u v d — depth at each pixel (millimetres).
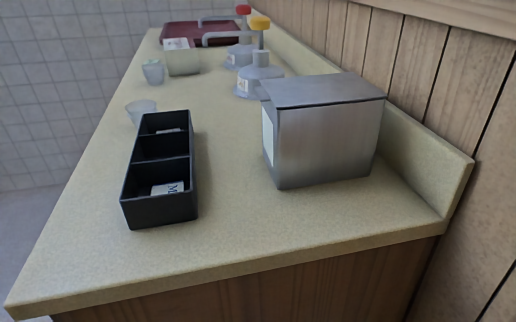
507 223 324
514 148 306
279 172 427
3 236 1565
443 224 396
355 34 579
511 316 334
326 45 715
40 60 1551
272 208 413
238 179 469
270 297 412
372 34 523
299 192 441
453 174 363
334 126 407
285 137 398
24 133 1722
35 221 1653
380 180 462
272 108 398
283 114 380
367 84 434
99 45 1575
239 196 435
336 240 366
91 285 318
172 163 437
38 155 1806
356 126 415
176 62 878
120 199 357
